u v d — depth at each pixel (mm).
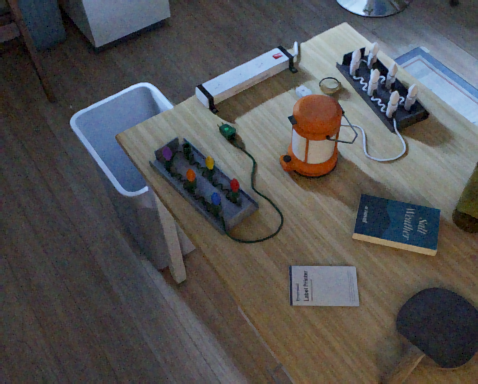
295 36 2761
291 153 1318
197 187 1274
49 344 1872
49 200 2209
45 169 2299
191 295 1966
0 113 2483
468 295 1145
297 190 1302
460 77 2573
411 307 1119
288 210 1270
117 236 2110
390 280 1166
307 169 1297
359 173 1329
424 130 1404
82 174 2282
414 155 1358
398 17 2830
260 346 1856
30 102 2520
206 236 1234
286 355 1078
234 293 1155
